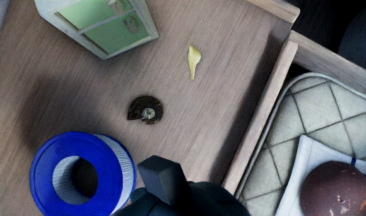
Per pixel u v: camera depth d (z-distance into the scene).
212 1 0.547
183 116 0.538
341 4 1.249
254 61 0.537
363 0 1.245
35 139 0.550
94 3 0.370
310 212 0.479
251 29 0.541
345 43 1.193
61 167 0.489
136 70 0.547
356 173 0.479
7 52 0.562
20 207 0.544
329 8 1.251
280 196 0.513
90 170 0.541
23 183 0.546
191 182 0.348
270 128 0.531
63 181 0.503
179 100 0.540
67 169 0.514
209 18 0.546
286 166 0.515
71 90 0.551
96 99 0.548
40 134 0.550
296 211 0.502
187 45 0.545
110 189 0.454
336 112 0.517
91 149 0.459
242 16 0.543
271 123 0.532
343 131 0.514
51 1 0.344
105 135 0.538
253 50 0.539
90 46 0.474
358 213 0.466
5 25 0.566
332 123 0.517
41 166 0.461
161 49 0.547
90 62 0.552
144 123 0.541
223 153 0.531
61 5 0.343
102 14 0.403
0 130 0.554
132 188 0.531
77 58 0.554
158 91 0.543
